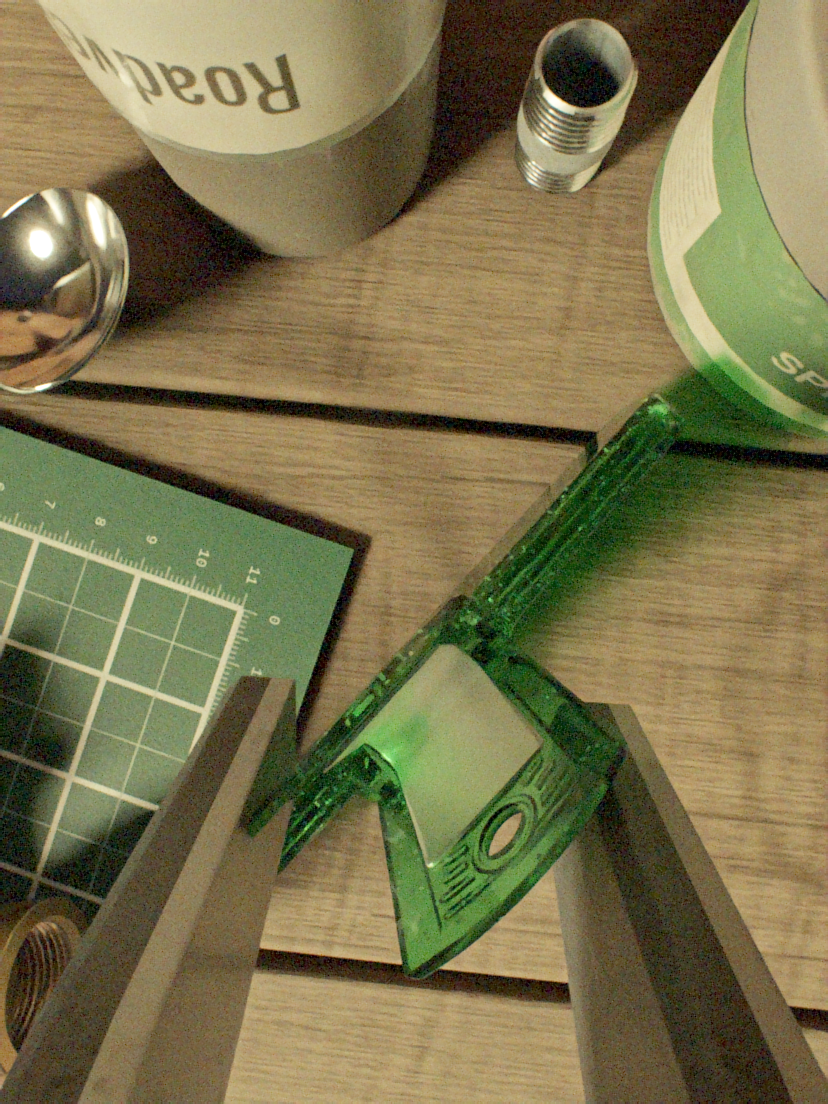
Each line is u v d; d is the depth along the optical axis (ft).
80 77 0.533
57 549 0.528
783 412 0.486
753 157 0.358
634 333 0.527
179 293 0.533
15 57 0.534
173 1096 0.169
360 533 0.533
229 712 0.276
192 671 0.527
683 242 0.454
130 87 0.332
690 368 0.526
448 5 0.527
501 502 0.530
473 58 0.527
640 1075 0.181
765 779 0.529
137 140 0.533
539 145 0.469
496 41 0.526
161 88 0.322
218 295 0.533
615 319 0.527
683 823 0.230
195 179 0.424
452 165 0.528
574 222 0.527
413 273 0.530
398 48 0.341
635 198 0.526
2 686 0.530
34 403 0.537
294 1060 0.539
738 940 0.185
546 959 0.534
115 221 0.448
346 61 0.323
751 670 0.528
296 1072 0.539
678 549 0.528
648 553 0.529
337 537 0.533
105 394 0.600
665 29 0.524
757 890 0.530
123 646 0.528
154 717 0.528
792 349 0.411
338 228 0.483
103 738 0.529
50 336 0.523
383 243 0.530
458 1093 0.536
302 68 0.314
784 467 0.527
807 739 0.528
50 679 0.529
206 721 0.527
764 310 0.405
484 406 0.530
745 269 0.399
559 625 0.531
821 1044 0.530
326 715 0.535
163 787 0.529
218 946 0.204
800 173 0.321
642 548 0.529
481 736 0.318
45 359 0.515
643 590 0.529
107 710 0.529
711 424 0.526
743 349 0.450
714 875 0.208
